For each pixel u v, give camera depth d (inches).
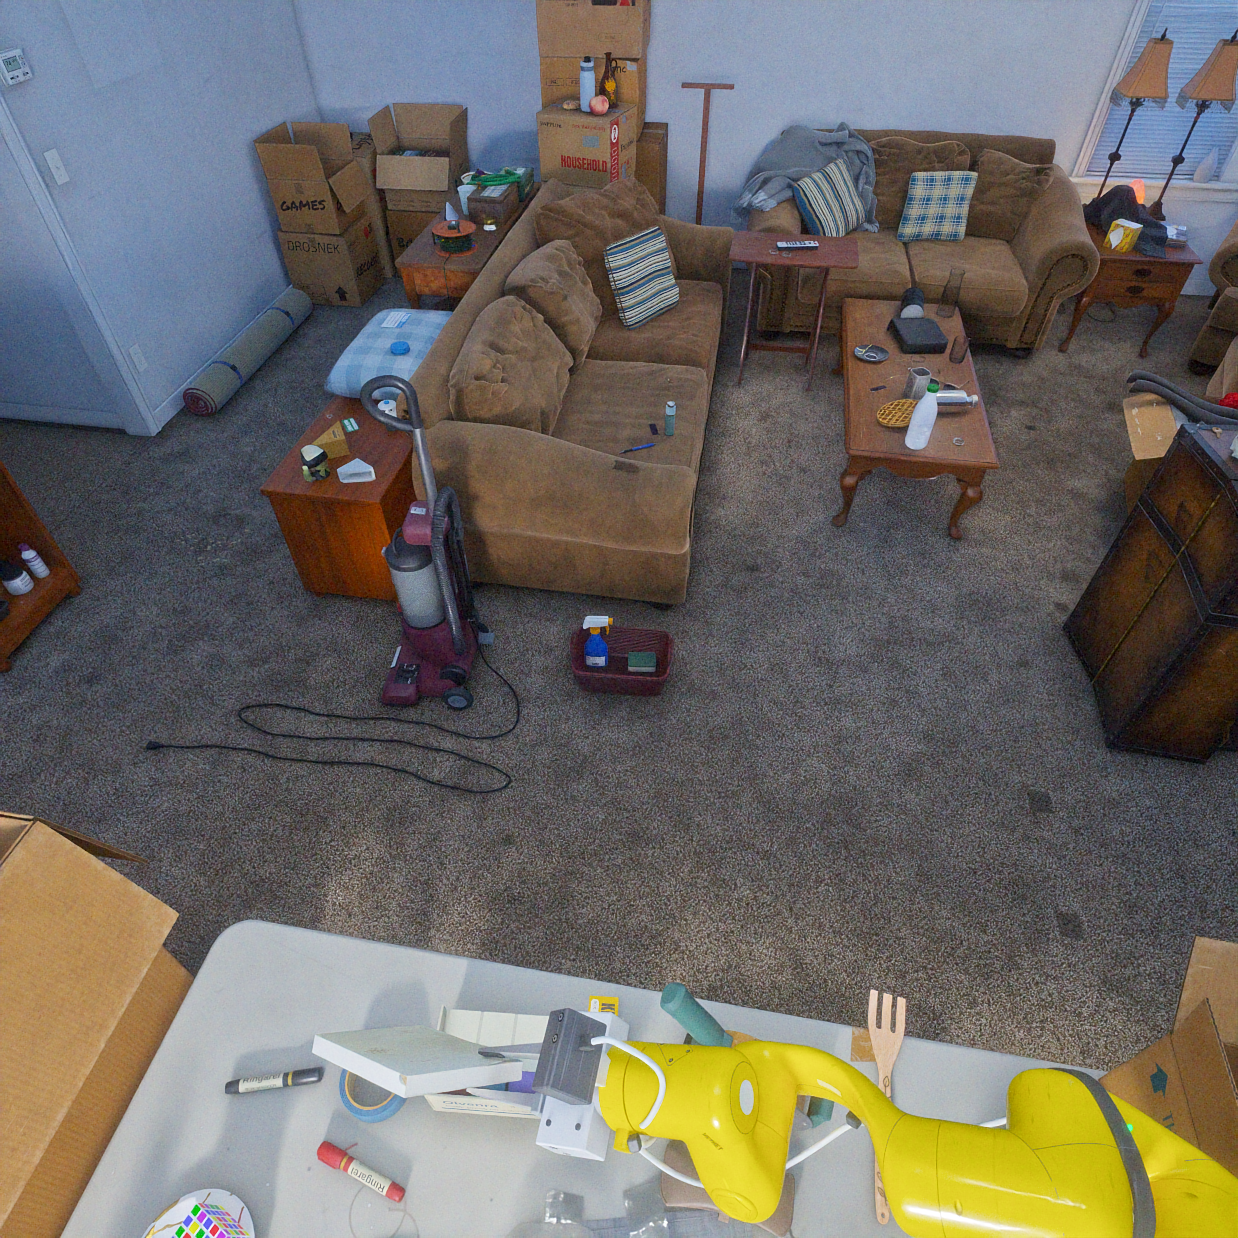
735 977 78.40
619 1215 41.78
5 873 37.99
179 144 147.26
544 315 117.48
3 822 40.28
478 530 106.54
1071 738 98.26
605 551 105.91
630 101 163.22
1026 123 168.84
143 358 144.32
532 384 106.67
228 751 98.12
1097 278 156.17
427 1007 49.20
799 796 92.96
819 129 172.27
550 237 131.98
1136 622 93.96
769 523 128.40
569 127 154.00
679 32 168.10
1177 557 86.94
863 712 101.27
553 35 156.55
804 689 104.10
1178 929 81.20
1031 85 164.10
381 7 174.24
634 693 102.79
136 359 142.67
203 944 81.31
